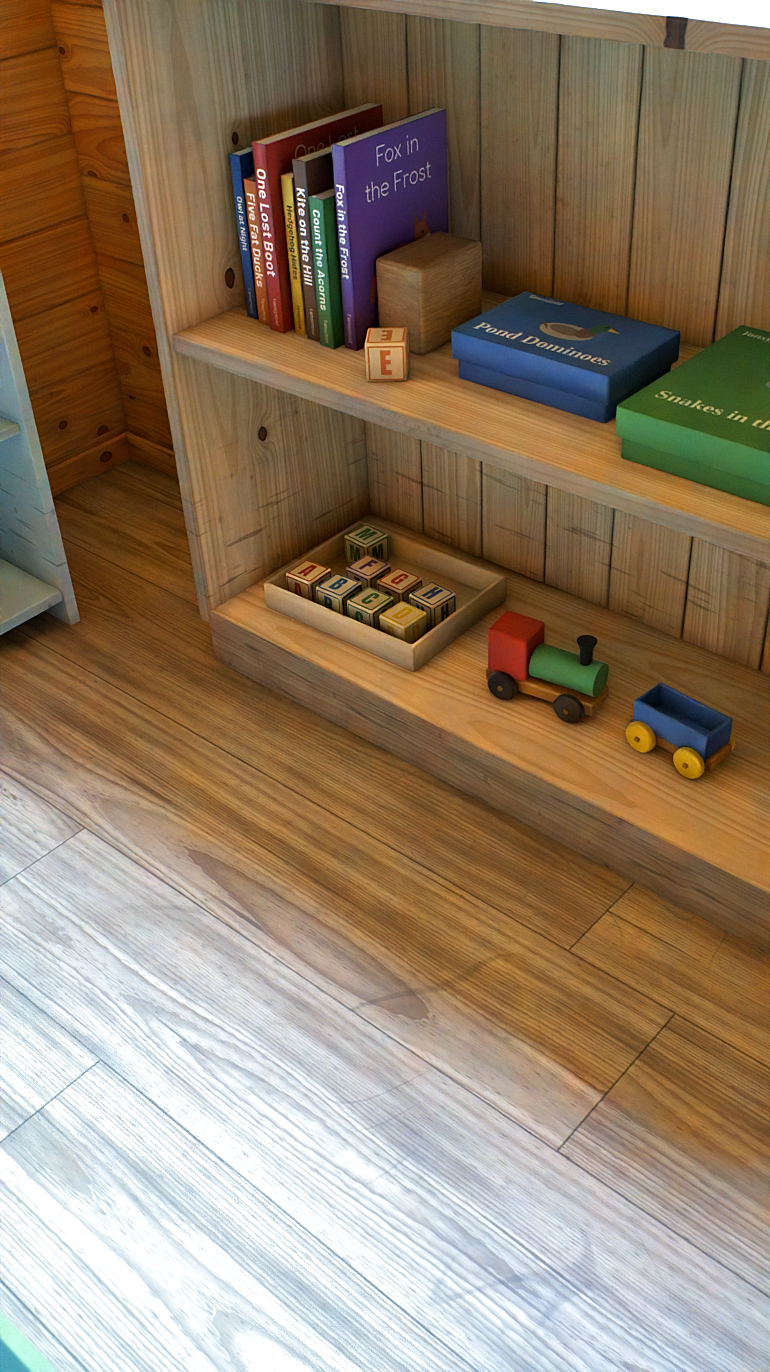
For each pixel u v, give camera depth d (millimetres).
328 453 1677
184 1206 1090
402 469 1701
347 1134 1136
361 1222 1071
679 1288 1015
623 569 1532
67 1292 1036
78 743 1572
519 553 1633
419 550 1654
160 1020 1242
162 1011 1250
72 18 1732
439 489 1673
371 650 1529
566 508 1545
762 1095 1147
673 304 1317
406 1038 1212
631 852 1331
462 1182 1095
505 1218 1068
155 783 1509
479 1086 1168
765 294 1245
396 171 1297
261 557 1655
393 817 1445
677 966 1264
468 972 1270
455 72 1355
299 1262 1047
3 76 1738
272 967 1286
